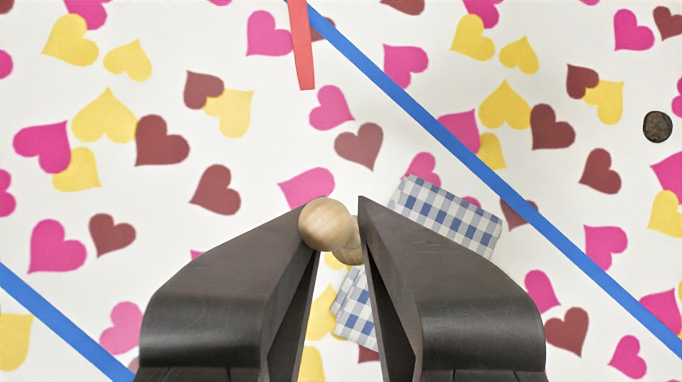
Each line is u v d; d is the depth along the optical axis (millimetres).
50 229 333
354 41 376
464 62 386
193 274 82
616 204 389
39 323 326
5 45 343
